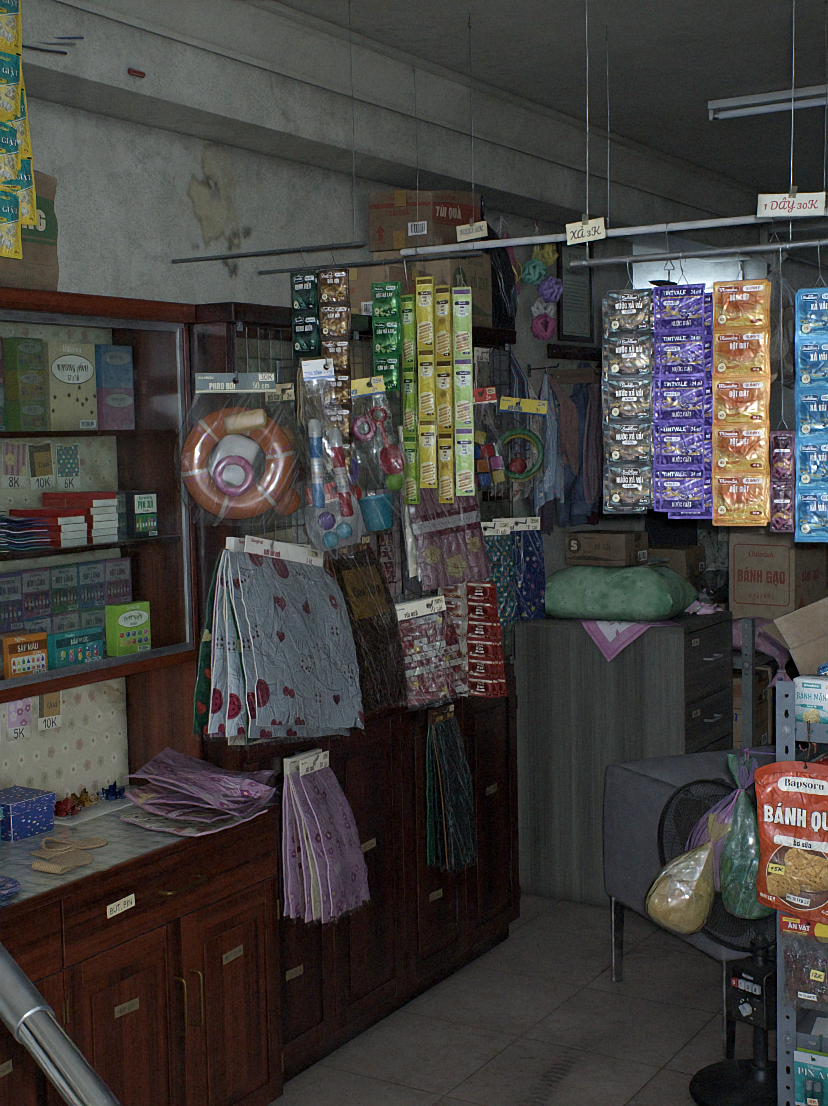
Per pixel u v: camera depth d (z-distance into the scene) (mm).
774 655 5918
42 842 3435
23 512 3662
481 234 4148
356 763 4375
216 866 3663
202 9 3816
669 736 5472
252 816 3671
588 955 5148
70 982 3244
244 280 4501
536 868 5806
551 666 5698
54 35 3472
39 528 3642
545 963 5080
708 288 7941
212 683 3710
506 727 5191
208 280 4357
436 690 4417
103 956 3330
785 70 4878
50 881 3231
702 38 4447
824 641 3197
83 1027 3283
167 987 3519
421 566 4462
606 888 4869
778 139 6064
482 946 5169
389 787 4544
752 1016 3988
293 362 4056
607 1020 4587
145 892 3443
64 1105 3240
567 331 6408
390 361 4328
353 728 4353
